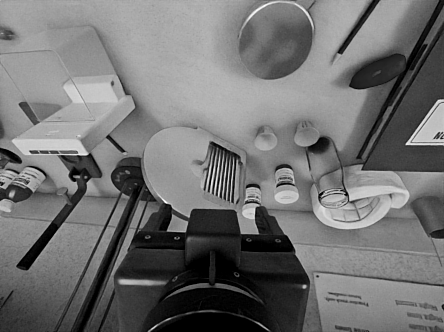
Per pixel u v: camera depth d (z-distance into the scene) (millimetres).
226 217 141
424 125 362
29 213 727
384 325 475
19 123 536
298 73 363
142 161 356
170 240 152
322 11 297
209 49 353
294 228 624
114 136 527
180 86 408
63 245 664
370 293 516
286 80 374
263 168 544
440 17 280
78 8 333
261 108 421
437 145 388
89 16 339
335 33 314
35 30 366
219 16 317
